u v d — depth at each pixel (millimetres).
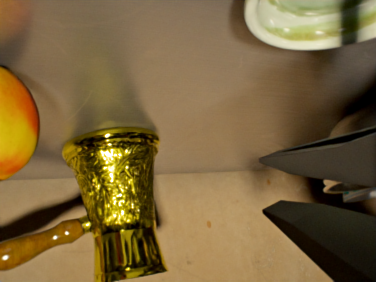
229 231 565
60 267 444
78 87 269
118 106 309
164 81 284
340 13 214
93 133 345
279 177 639
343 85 350
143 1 197
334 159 125
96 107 303
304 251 145
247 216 587
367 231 143
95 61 242
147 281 487
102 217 344
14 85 209
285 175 646
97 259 342
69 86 265
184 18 217
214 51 257
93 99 290
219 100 334
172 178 548
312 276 611
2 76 206
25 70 236
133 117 335
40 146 357
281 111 386
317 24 215
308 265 614
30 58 225
